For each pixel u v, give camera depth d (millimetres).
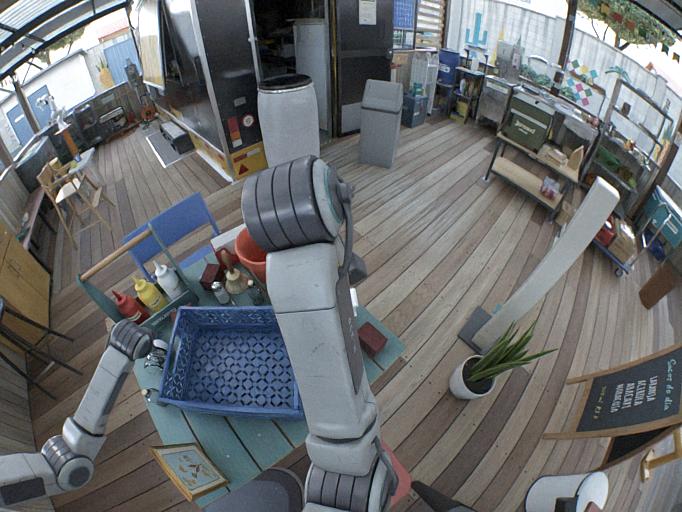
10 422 760
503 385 1144
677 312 894
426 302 1555
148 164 3117
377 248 1869
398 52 2766
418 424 1113
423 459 979
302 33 2356
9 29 859
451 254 1785
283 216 174
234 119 2116
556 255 711
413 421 1115
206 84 1797
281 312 194
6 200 1760
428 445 1021
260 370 646
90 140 4213
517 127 1796
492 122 3264
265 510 712
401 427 1104
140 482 905
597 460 619
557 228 1886
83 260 2013
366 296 1622
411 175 2457
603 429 525
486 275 1639
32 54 2166
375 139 2347
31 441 851
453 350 1334
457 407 1122
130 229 2231
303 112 1810
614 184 2005
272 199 174
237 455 509
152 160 3181
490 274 1641
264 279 787
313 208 166
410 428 1094
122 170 3142
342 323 190
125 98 4250
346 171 2542
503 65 2605
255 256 844
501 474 826
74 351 1405
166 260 1930
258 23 3613
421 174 2466
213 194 2450
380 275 1717
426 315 1498
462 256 1766
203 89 1916
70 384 1236
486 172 2492
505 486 774
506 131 1914
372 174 2487
